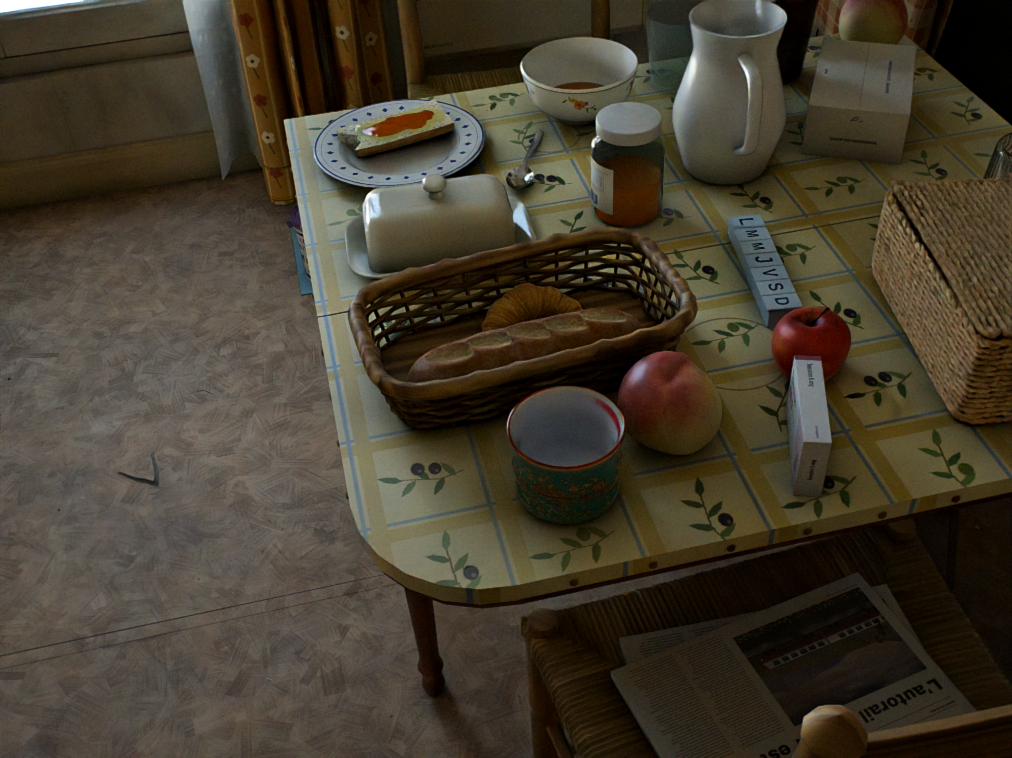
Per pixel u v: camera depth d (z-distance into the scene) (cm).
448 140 129.9
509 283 104.7
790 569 120.3
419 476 91.2
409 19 200.2
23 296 240.1
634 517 86.9
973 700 107.7
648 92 137.2
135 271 244.9
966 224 95.8
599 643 114.6
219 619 173.9
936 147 124.4
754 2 115.6
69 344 227.0
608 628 116.0
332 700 162.3
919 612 115.5
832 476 89.0
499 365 93.9
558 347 95.0
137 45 253.2
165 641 171.5
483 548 85.3
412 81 207.2
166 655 169.6
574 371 93.5
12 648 171.8
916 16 152.0
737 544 85.5
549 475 82.3
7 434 208.0
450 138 130.0
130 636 172.4
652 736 105.0
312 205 122.1
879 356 99.2
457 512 88.2
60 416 211.0
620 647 114.0
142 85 256.3
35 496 195.8
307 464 198.2
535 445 89.5
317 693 163.3
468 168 126.2
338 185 124.9
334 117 136.6
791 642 111.8
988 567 173.9
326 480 195.0
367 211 110.6
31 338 229.1
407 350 102.1
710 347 101.2
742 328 103.0
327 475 195.9
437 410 92.5
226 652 169.4
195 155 268.7
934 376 94.9
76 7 245.0
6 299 239.6
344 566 180.6
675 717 106.4
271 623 173.0
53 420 210.2
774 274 105.5
